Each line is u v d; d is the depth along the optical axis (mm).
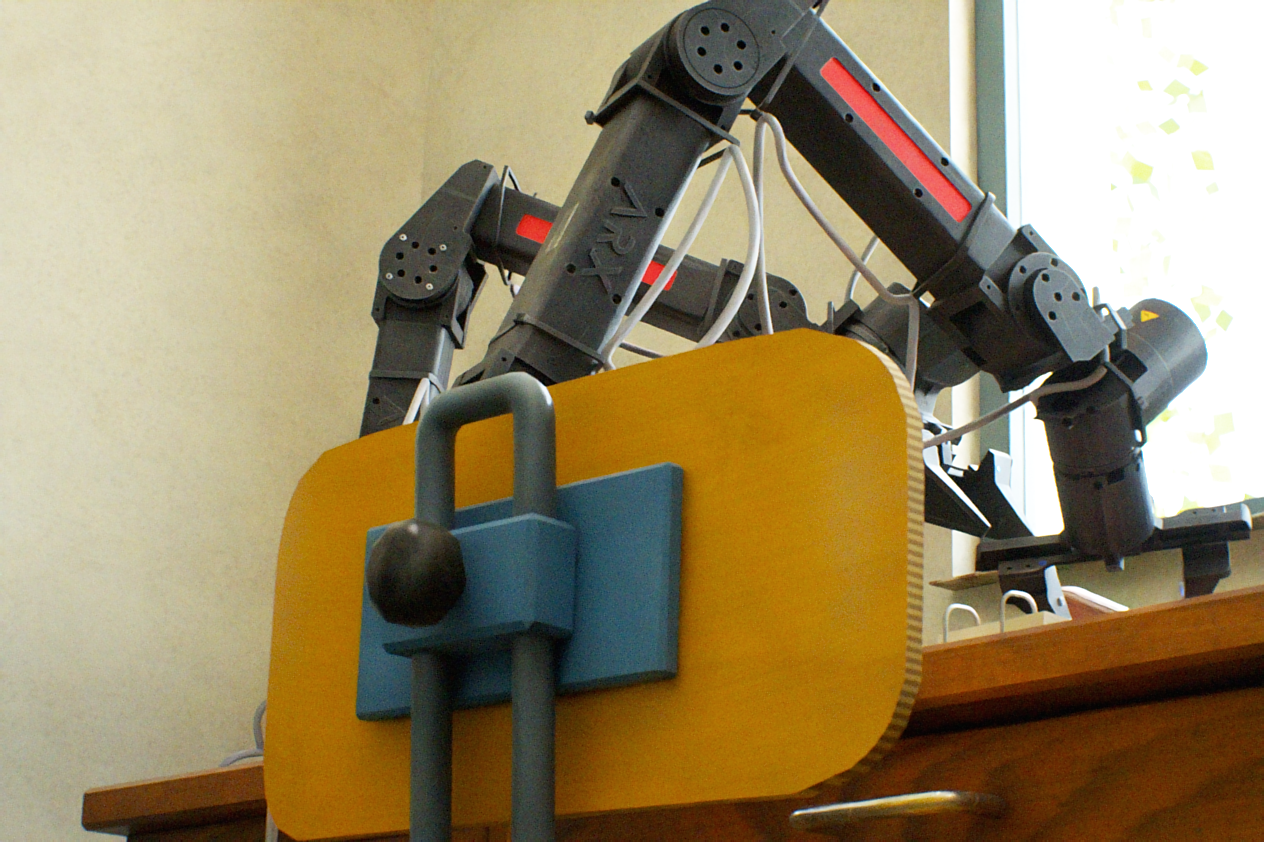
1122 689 1056
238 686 2550
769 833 1211
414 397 1793
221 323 2622
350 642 1060
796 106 1487
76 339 2503
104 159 2565
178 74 2646
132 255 2565
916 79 2268
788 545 908
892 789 1157
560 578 948
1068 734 1087
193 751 2499
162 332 2572
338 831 1037
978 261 1497
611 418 979
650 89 1418
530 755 934
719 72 1432
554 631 943
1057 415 1509
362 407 2722
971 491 1779
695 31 1426
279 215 2698
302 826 1060
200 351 2598
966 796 1089
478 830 1363
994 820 1107
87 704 2431
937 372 1755
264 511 2612
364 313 2748
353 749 1041
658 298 1833
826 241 2313
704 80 1421
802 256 2333
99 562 2471
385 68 2834
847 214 2299
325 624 1078
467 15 2842
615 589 941
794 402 922
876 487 895
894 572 883
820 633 891
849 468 903
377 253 2776
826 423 913
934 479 1700
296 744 1078
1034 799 1093
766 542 914
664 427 958
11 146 2494
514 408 972
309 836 1054
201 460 2573
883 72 2303
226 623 2555
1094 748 1074
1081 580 2001
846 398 911
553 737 942
